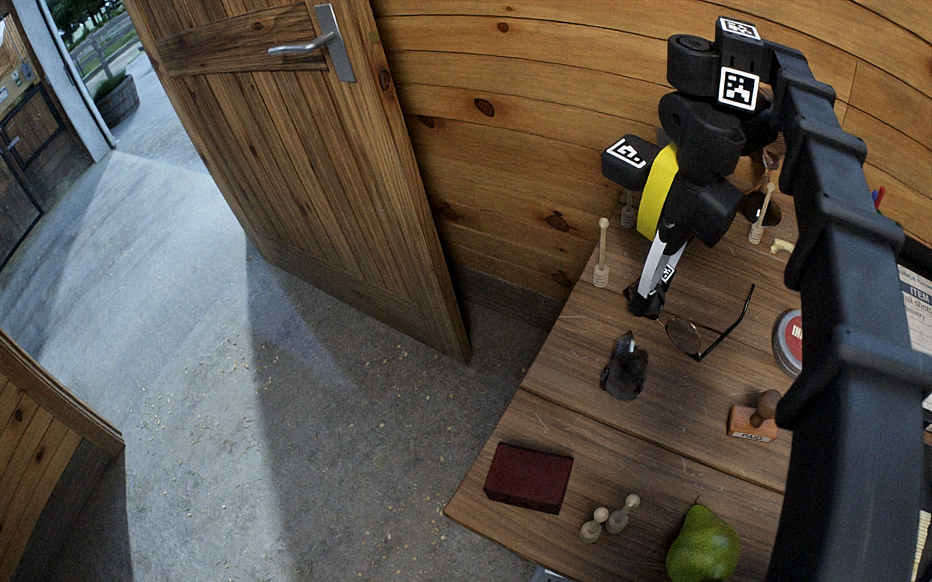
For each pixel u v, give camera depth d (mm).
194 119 1281
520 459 438
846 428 94
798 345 454
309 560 1144
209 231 2170
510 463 438
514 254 1245
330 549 1159
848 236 134
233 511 1264
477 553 1096
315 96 853
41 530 1099
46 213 3318
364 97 766
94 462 1358
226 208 2259
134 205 2636
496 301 1479
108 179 3144
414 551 1126
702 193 344
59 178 3352
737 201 335
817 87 200
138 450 1454
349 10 614
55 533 1168
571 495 453
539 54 742
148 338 1805
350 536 1176
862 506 78
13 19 1997
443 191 1205
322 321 1657
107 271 2239
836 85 435
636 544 404
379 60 706
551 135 876
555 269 1195
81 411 1279
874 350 98
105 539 1225
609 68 687
